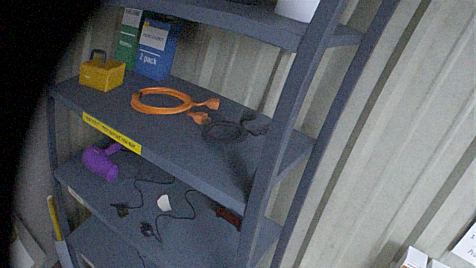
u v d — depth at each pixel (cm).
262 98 92.5
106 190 82.4
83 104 55.9
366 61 73.2
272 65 85.6
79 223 163.1
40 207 114.9
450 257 110.5
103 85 61.8
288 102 46.5
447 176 94.7
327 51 80.3
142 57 74.1
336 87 86.5
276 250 113.7
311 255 120.3
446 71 77.2
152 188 93.6
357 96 86.9
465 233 103.6
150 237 81.4
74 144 122.8
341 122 92.4
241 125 76.7
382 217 107.8
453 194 94.5
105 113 58.1
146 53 73.1
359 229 112.5
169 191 96.6
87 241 100.2
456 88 79.5
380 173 99.0
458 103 81.8
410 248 102.0
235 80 90.2
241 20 39.6
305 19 50.9
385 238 111.7
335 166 101.1
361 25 74.6
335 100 79.6
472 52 72.7
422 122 87.3
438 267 101.5
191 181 59.7
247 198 61.5
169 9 38.7
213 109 79.5
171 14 39.3
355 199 106.3
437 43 73.5
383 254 116.2
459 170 91.3
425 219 103.0
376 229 111.0
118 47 72.3
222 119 77.7
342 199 105.5
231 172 64.7
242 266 69.6
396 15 71.1
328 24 38.4
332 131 85.0
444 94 81.3
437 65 77.1
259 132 80.4
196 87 84.9
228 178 63.0
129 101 65.7
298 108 48.5
